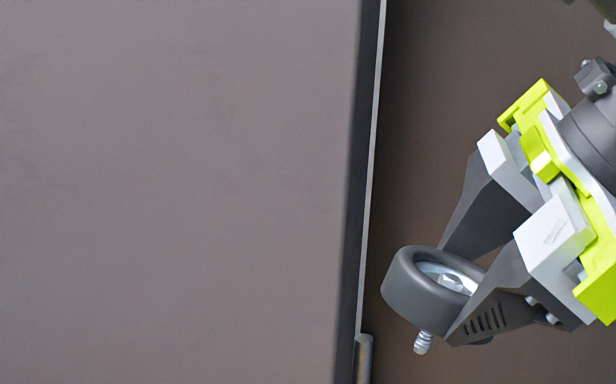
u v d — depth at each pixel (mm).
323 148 894
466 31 901
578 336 954
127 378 997
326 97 882
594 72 743
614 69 763
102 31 910
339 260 918
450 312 764
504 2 889
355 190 916
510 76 904
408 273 772
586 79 745
